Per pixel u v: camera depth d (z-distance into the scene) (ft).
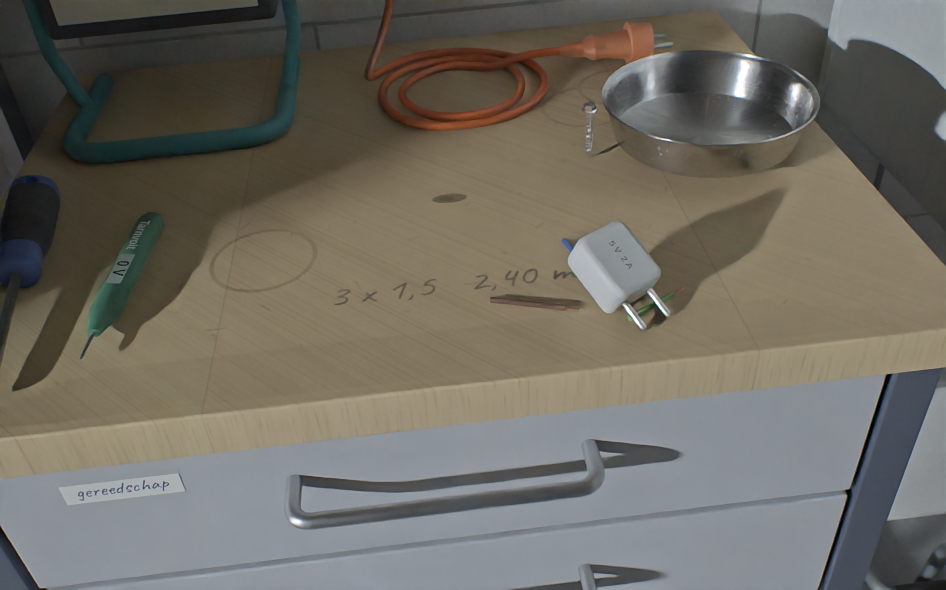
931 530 4.573
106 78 2.547
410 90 2.454
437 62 2.562
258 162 2.185
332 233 1.910
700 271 1.717
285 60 2.381
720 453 1.787
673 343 1.559
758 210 1.871
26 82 2.745
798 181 1.950
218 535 1.791
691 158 1.879
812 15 2.863
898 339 1.544
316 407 1.507
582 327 1.609
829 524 1.975
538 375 1.518
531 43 2.658
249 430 1.525
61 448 1.508
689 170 1.909
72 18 2.208
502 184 2.024
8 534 1.727
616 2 2.773
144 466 1.648
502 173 2.063
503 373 1.527
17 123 2.726
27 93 2.767
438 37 2.786
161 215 1.961
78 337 1.685
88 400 1.544
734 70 2.187
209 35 2.711
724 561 2.023
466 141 2.198
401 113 2.345
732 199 1.911
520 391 1.532
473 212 1.939
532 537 1.897
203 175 2.151
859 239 1.765
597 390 1.549
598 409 1.673
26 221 1.863
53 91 2.771
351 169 2.126
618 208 1.913
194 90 2.551
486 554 1.918
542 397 1.546
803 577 2.096
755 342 1.547
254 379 1.558
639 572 2.017
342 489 1.742
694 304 1.640
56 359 1.637
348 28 2.740
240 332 1.664
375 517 1.618
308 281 1.778
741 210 1.875
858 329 1.555
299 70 2.545
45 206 1.924
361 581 1.934
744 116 2.122
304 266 1.820
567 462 1.758
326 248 1.866
